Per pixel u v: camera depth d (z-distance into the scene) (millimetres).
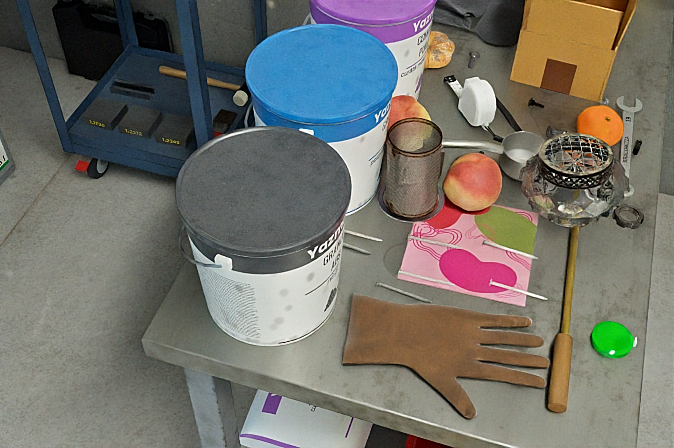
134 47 2507
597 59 1279
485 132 1282
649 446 1851
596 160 1075
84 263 2190
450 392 960
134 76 2450
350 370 995
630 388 981
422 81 1365
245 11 2377
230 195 914
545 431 943
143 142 2258
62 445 1842
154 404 1912
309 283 937
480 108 1246
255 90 1033
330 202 908
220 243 865
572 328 1038
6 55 2790
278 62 1074
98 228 2273
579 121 1252
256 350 1013
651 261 1112
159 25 2463
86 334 2040
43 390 1934
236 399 1922
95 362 1986
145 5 2481
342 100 1024
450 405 964
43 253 2212
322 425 1546
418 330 1013
